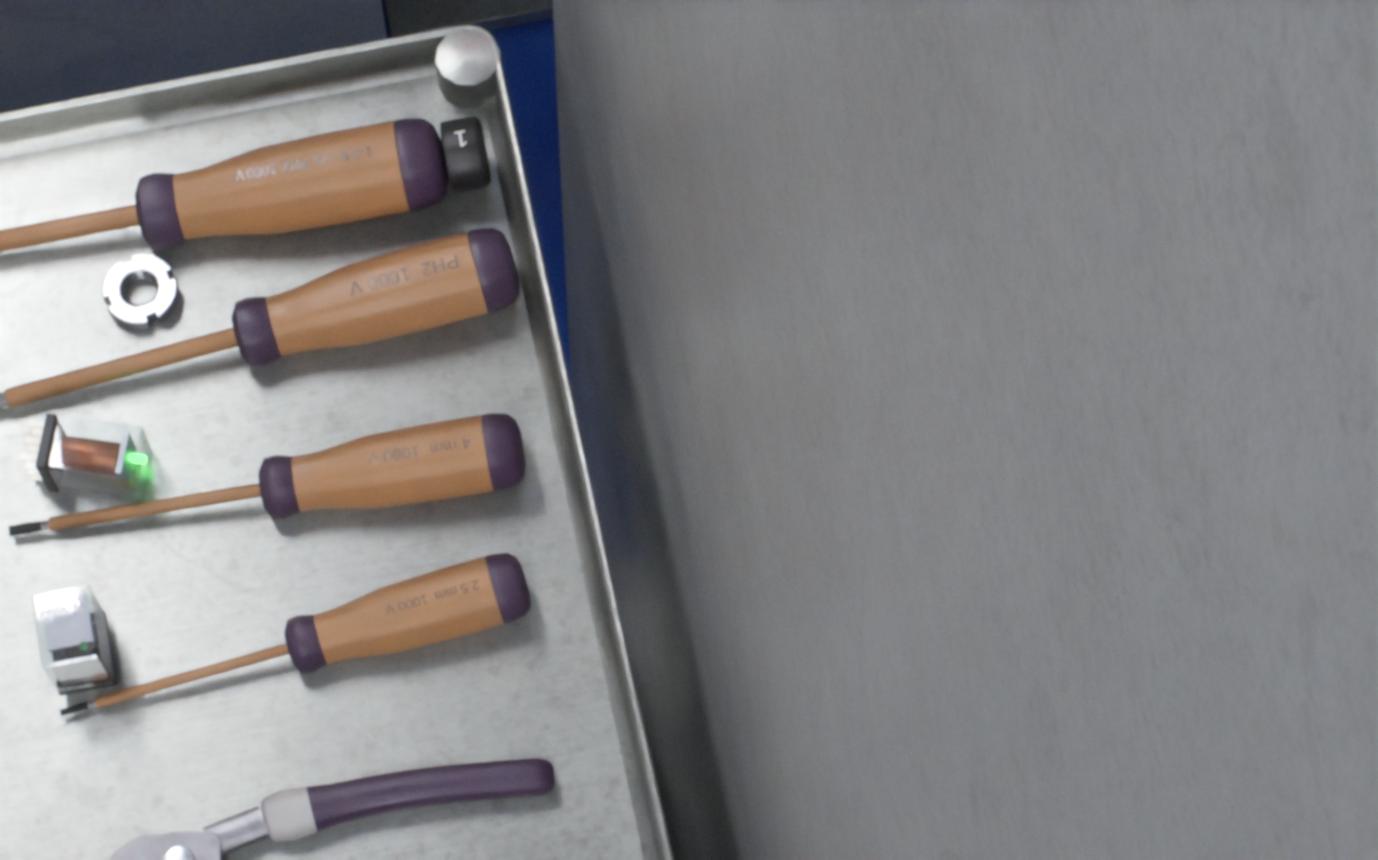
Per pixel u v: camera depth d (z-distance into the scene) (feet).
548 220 6.688
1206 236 1.128
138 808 3.482
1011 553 1.635
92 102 3.721
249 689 3.535
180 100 3.768
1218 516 1.189
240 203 3.650
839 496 2.266
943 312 1.697
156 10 5.820
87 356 3.672
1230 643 1.208
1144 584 1.338
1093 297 1.329
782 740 3.022
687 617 3.905
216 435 3.642
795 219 2.211
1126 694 1.417
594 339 4.642
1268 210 1.042
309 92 3.798
